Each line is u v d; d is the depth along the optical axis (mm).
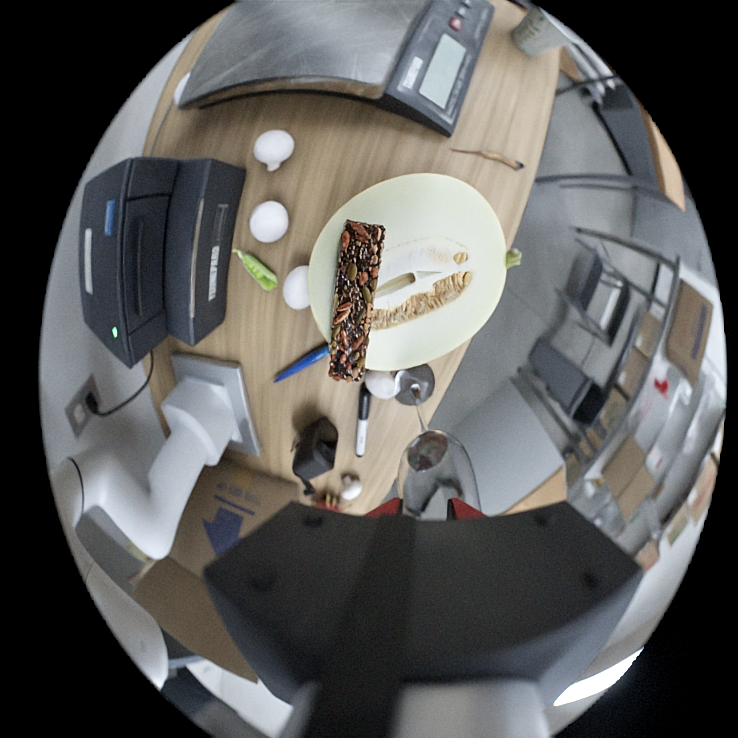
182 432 228
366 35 60
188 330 179
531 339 1309
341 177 193
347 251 139
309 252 234
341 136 166
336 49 70
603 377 1545
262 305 261
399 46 71
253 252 224
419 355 217
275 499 409
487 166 182
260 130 143
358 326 166
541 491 899
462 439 1530
